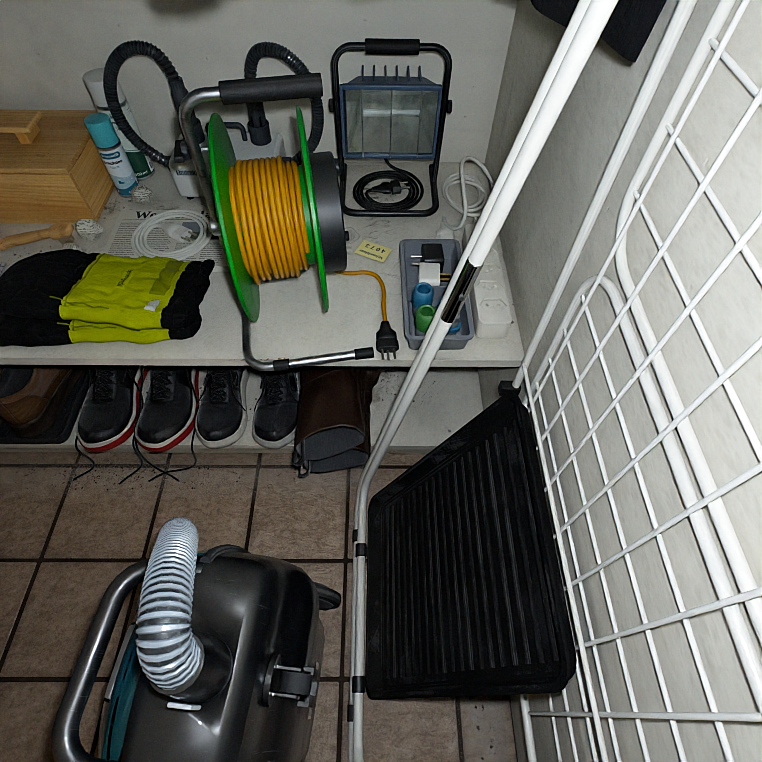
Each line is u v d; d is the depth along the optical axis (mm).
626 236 462
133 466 1102
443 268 890
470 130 1027
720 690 341
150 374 1036
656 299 421
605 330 513
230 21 864
